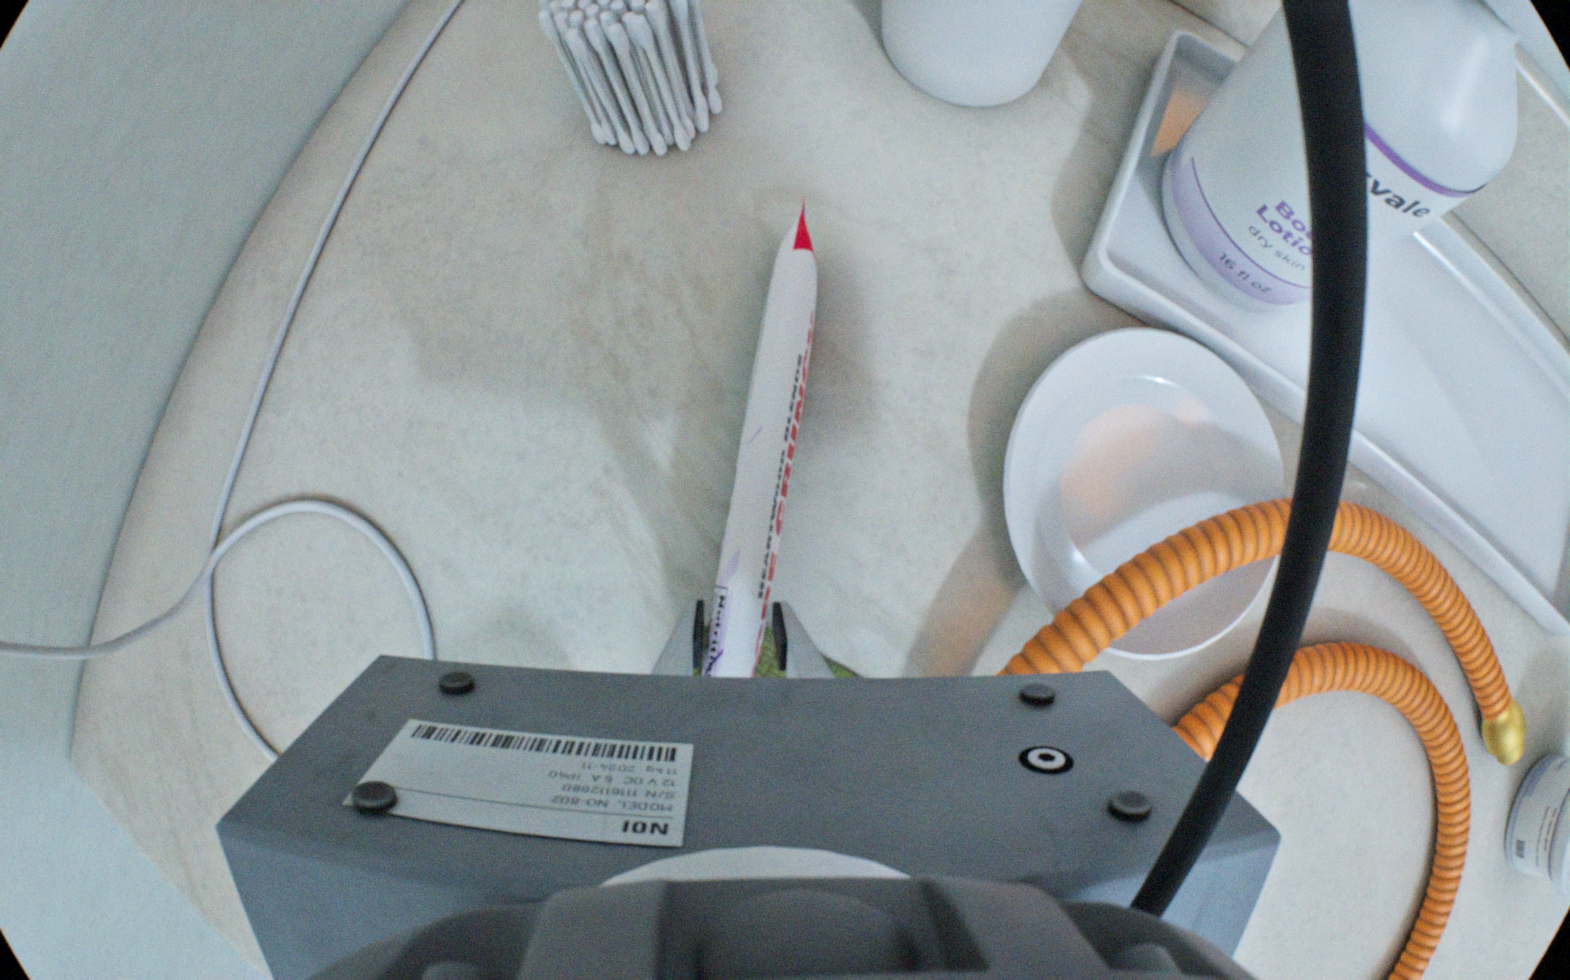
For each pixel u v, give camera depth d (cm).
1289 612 5.4
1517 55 15.1
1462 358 23.5
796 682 13.3
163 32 16.9
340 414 25.4
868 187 25.5
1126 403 23.9
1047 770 10.3
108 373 22.1
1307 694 21.8
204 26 18.5
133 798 24.2
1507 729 20.2
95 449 22.8
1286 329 24.0
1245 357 22.2
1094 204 25.2
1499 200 21.4
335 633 24.6
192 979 40.6
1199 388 23.3
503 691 12.1
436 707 11.3
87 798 26.7
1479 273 22.8
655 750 10.6
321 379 25.6
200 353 26.1
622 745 10.7
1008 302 24.9
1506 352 23.5
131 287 21.6
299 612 24.7
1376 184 14.3
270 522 25.2
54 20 12.1
